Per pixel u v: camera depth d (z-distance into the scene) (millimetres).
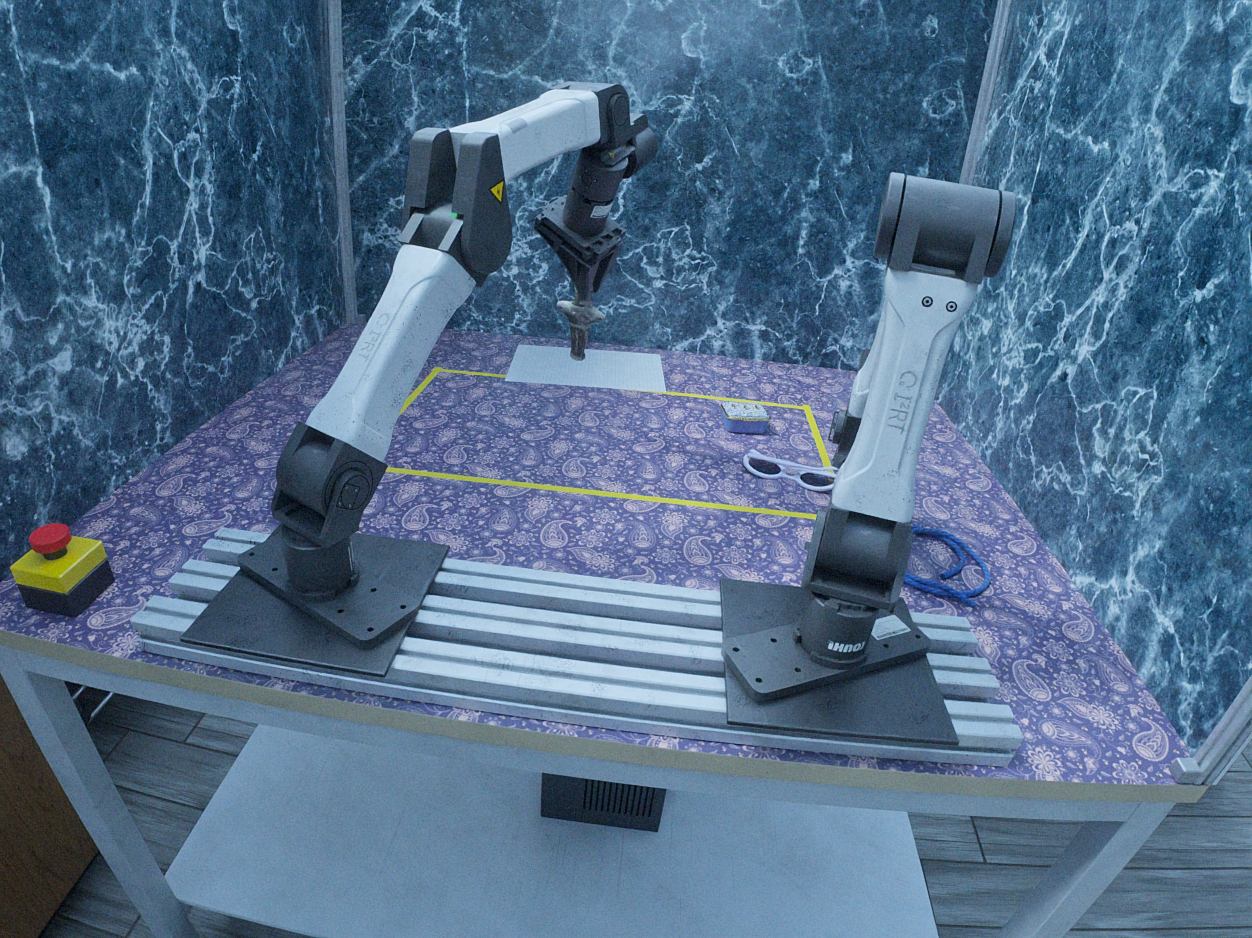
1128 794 571
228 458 971
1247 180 580
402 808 1169
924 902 1062
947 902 1288
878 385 529
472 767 1259
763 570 827
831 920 1035
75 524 800
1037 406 977
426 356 657
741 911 1046
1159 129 717
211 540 731
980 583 829
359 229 1451
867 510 563
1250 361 575
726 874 1103
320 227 1353
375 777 1220
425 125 1337
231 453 984
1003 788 578
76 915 1114
